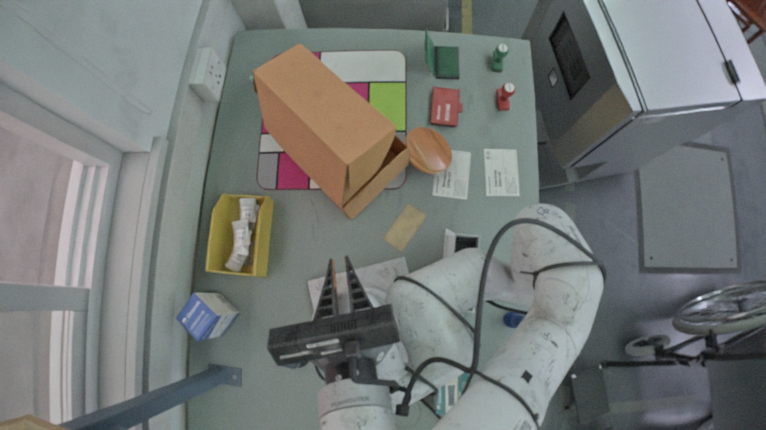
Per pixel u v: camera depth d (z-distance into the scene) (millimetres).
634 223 1635
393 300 534
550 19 1138
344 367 384
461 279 548
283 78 605
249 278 814
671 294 1574
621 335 1547
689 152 1694
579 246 428
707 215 1636
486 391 331
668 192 1658
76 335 545
